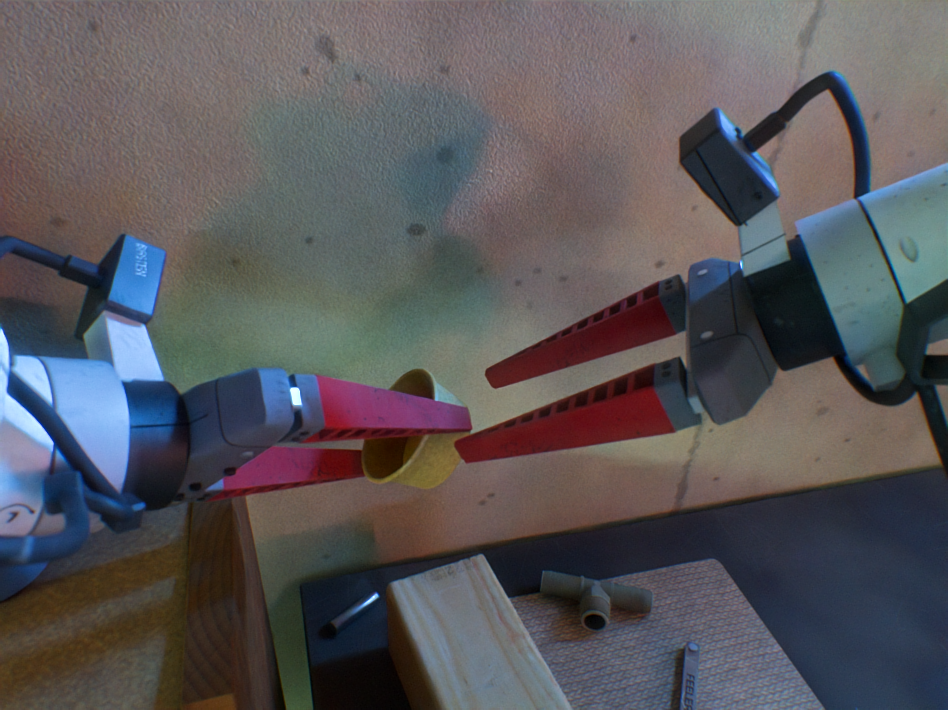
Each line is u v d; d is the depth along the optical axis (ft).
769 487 2.751
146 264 1.187
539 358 1.516
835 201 2.107
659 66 1.749
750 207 1.080
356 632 2.167
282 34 1.499
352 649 2.120
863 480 2.887
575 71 1.701
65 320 1.698
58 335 1.713
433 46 1.589
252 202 1.666
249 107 1.557
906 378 1.064
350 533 2.305
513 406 2.201
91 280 1.160
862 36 1.848
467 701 1.683
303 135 1.617
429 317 1.955
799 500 2.720
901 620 2.290
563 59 1.679
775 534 2.572
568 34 1.651
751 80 1.832
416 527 2.368
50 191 1.542
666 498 2.625
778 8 1.749
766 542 2.538
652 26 1.692
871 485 2.807
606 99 1.758
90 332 1.167
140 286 1.163
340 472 1.519
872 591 2.381
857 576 2.430
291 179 1.662
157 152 1.556
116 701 1.243
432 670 1.745
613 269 2.029
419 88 1.629
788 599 2.339
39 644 1.325
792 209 2.081
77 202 1.568
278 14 1.477
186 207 1.633
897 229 1.038
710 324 1.165
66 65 1.428
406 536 2.378
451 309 1.960
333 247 1.776
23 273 1.617
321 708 1.968
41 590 1.421
